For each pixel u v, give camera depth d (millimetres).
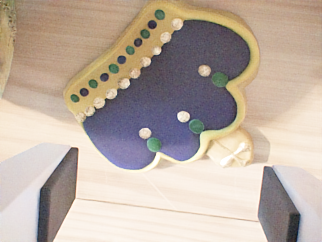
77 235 308
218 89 246
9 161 112
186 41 236
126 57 243
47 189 105
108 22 245
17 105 270
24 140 280
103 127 261
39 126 275
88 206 297
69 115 270
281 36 240
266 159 272
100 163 282
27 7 245
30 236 101
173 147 263
